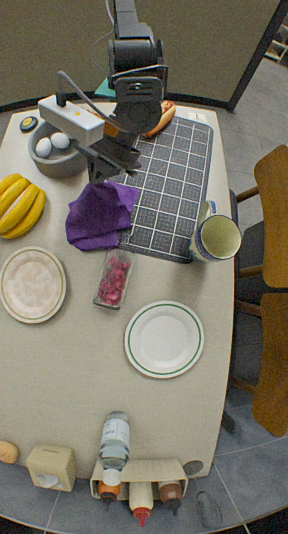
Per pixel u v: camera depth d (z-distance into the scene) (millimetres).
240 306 779
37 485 356
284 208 553
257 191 706
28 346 481
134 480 362
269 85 1446
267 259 621
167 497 320
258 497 306
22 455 445
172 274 504
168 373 466
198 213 516
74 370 478
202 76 1079
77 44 830
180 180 523
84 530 244
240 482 390
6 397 465
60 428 461
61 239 507
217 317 496
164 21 670
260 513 243
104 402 472
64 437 458
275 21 470
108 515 307
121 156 292
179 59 957
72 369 479
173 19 649
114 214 478
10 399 464
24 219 474
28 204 454
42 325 487
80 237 491
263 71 1473
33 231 508
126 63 207
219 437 654
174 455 457
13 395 466
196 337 477
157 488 393
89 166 338
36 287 491
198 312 497
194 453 458
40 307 484
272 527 179
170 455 457
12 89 1116
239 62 882
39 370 476
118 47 187
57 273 485
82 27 703
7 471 397
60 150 511
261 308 623
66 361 480
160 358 481
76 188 520
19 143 532
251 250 1090
